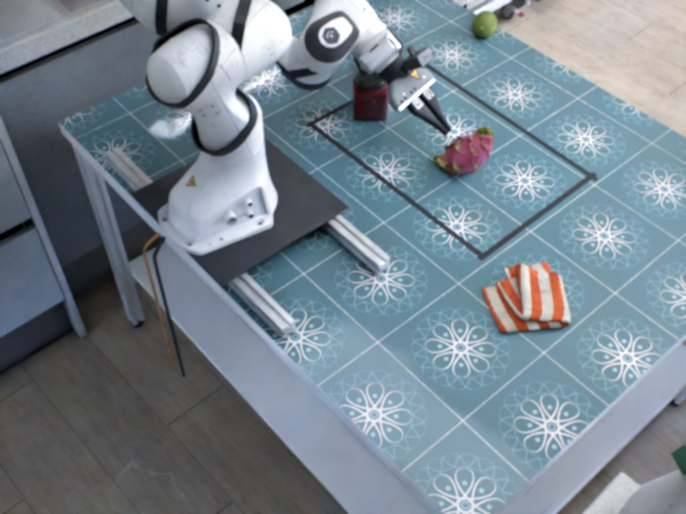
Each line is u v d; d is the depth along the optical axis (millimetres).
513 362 1345
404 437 1250
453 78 1847
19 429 2050
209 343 1960
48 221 2038
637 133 1734
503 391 1308
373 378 1319
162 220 1483
